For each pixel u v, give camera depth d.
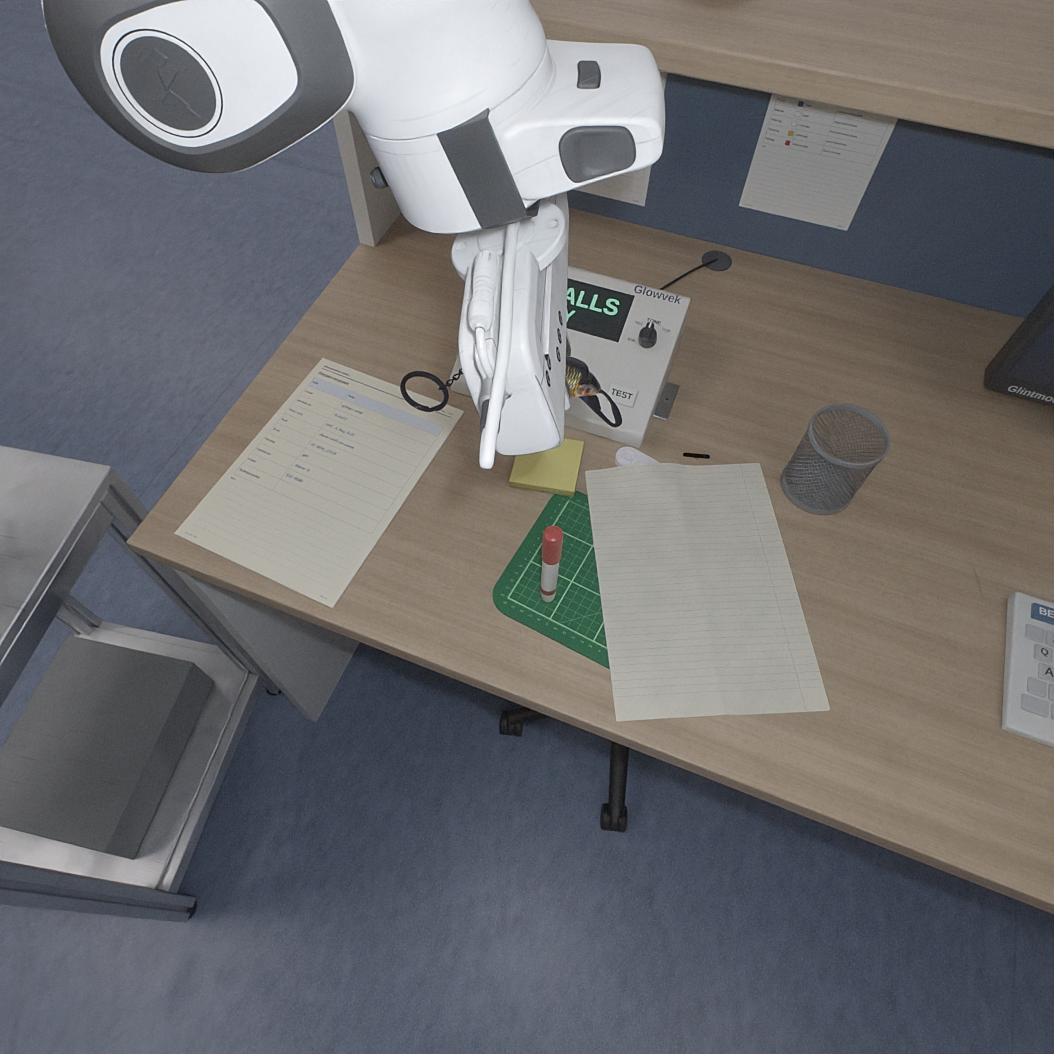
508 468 0.840
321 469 0.837
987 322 0.963
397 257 1.035
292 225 2.252
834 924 1.251
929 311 0.974
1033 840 0.630
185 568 0.782
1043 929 1.246
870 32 0.668
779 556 0.777
